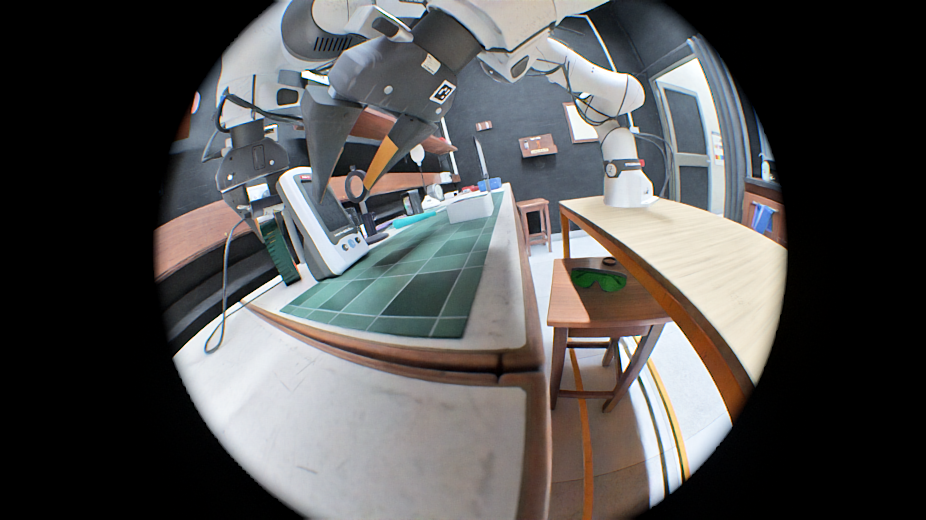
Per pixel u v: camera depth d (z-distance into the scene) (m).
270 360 0.059
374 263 0.199
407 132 0.154
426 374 0.056
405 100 0.098
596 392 0.443
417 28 0.060
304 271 0.289
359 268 0.195
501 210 0.332
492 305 0.086
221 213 0.166
